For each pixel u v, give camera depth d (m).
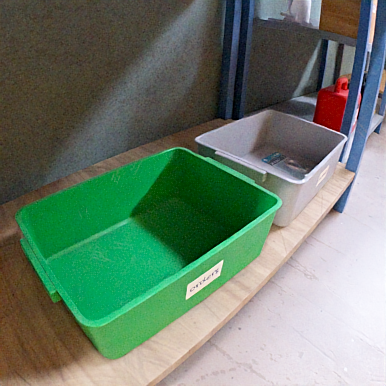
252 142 0.900
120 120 0.862
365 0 0.701
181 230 0.608
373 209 0.982
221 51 1.057
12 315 0.399
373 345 0.536
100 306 0.441
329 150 0.840
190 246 0.571
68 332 0.396
